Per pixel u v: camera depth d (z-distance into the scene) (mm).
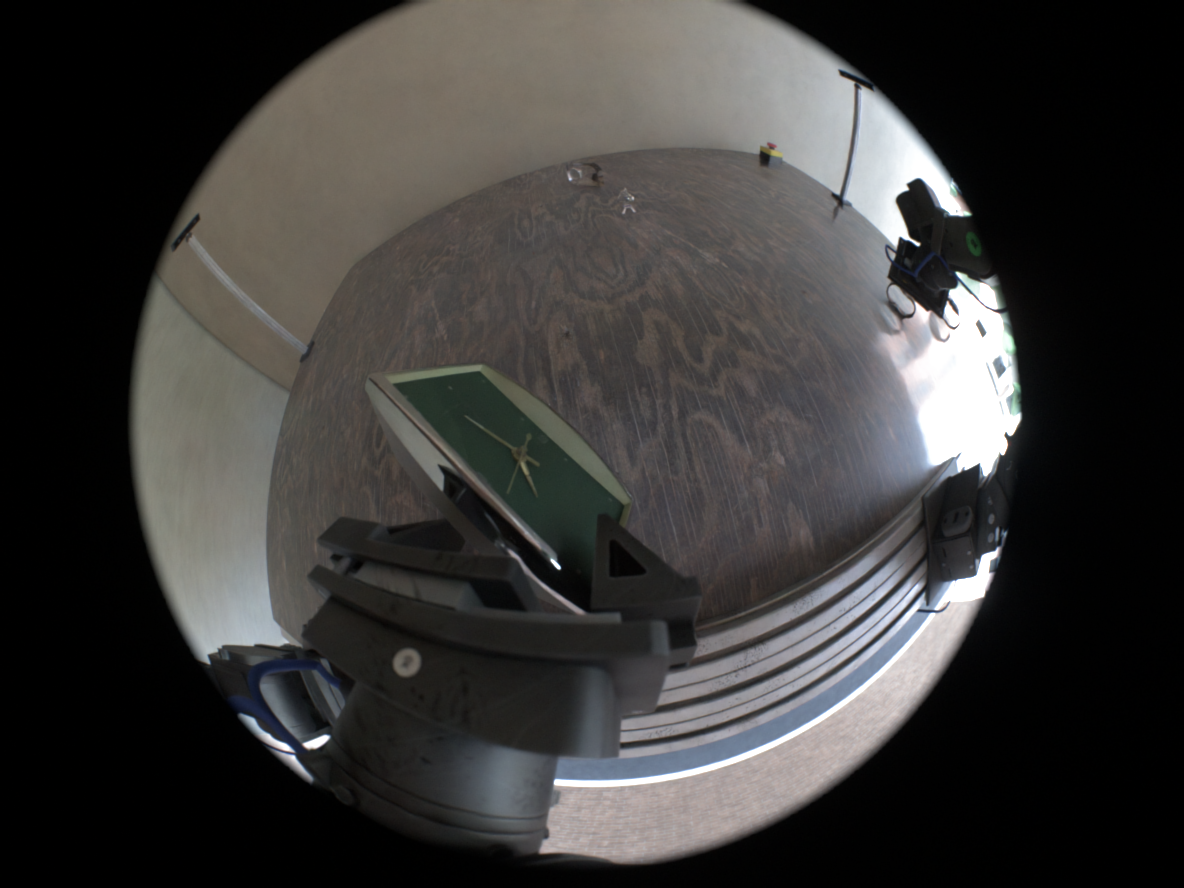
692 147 631
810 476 197
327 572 51
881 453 174
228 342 677
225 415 698
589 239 402
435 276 474
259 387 1022
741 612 160
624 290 334
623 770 519
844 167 449
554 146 633
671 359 279
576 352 309
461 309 396
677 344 285
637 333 302
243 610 410
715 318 288
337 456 346
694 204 405
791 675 101
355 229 682
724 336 276
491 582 53
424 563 57
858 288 256
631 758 558
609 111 515
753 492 209
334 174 429
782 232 335
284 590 267
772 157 491
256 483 898
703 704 114
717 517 209
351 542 65
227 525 560
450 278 452
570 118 536
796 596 137
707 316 291
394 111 333
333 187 474
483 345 349
